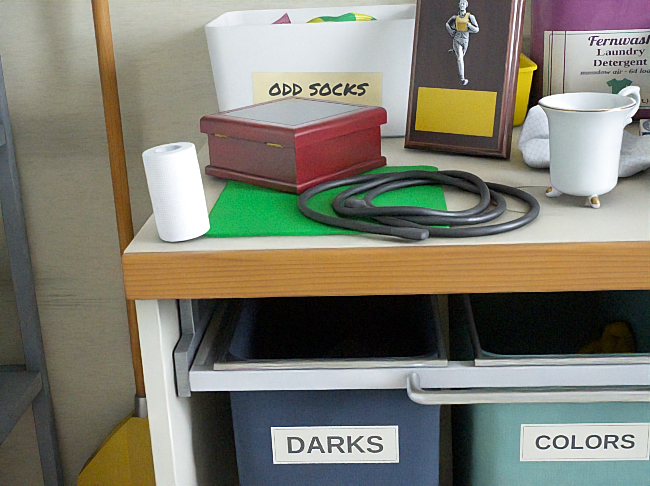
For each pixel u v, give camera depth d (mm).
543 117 1010
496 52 1026
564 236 796
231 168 994
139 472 1492
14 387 1429
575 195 872
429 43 1068
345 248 790
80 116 1395
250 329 1070
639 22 1156
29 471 1591
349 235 821
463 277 786
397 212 824
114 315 1493
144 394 1467
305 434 924
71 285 1481
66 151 1413
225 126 976
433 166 1017
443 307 1462
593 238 788
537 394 827
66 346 1515
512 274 783
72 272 1474
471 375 869
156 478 897
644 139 1010
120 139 1348
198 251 798
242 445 941
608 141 847
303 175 939
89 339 1509
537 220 839
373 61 1127
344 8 1287
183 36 1351
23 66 1376
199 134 1395
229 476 1188
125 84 1377
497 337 1348
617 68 1175
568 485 930
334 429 921
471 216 826
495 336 1348
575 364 862
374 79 1135
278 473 941
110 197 1432
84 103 1389
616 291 1190
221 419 1141
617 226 814
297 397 911
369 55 1125
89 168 1420
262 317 1169
